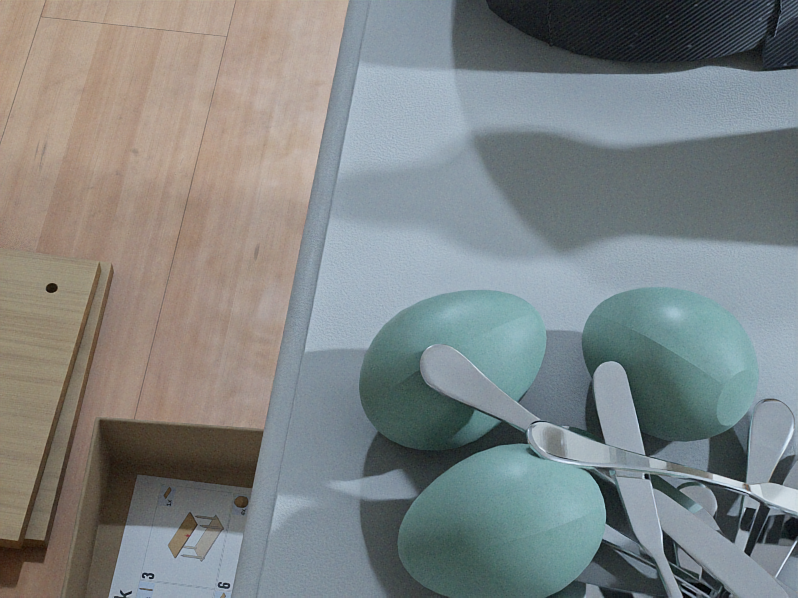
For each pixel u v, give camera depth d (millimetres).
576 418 751
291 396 758
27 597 1505
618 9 819
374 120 835
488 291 725
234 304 1662
